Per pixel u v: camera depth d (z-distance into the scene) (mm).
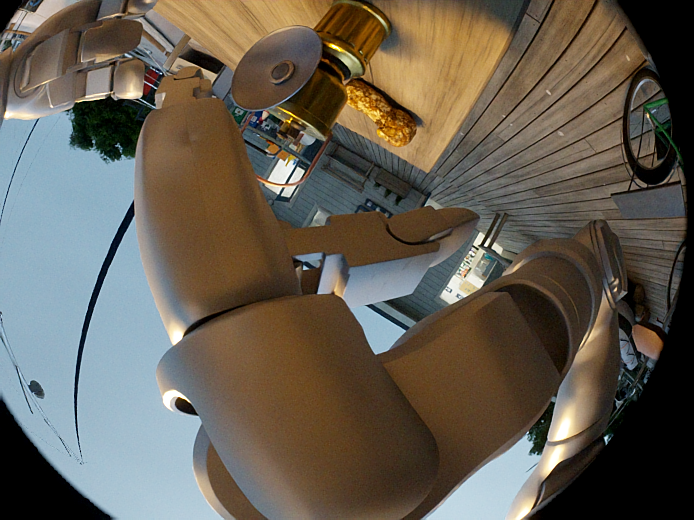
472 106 248
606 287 76
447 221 105
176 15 385
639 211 295
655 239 492
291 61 184
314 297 56
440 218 106
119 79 111
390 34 212
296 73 179
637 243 839
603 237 87
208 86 115
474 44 154
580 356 89
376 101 358
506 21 106
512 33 113
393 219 101
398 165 5667
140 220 60
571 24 394
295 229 91
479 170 2805
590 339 86
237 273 58
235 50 507
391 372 51
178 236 58
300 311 51
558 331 62
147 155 64
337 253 85
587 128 838
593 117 724
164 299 55
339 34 183
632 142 483
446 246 108
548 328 67
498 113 1522
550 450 53
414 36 194
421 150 524
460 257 6912
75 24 74
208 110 83
